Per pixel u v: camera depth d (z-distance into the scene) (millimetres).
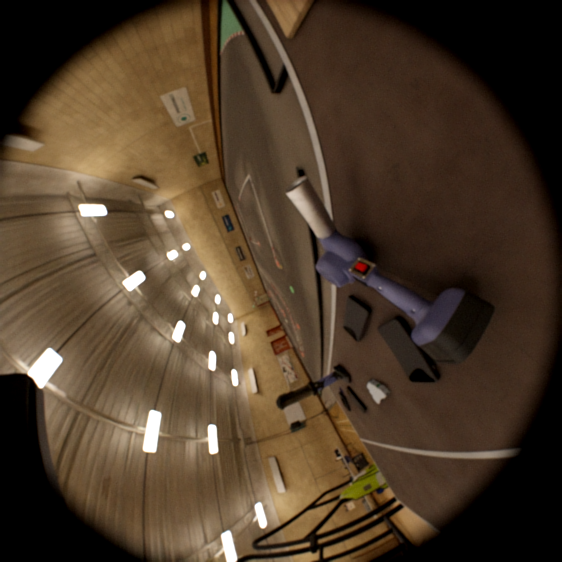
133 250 5847
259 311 18896
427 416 110
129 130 1740
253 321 17508
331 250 207
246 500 2757
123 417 2091
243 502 2476
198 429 4518
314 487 3122
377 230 166
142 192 6011
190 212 11202
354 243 181
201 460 3323
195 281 13545
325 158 182
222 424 6441
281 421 7318
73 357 1555
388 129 72
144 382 3687
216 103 2212
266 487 3583
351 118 96
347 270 183
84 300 2534
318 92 97
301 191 139
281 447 5761
